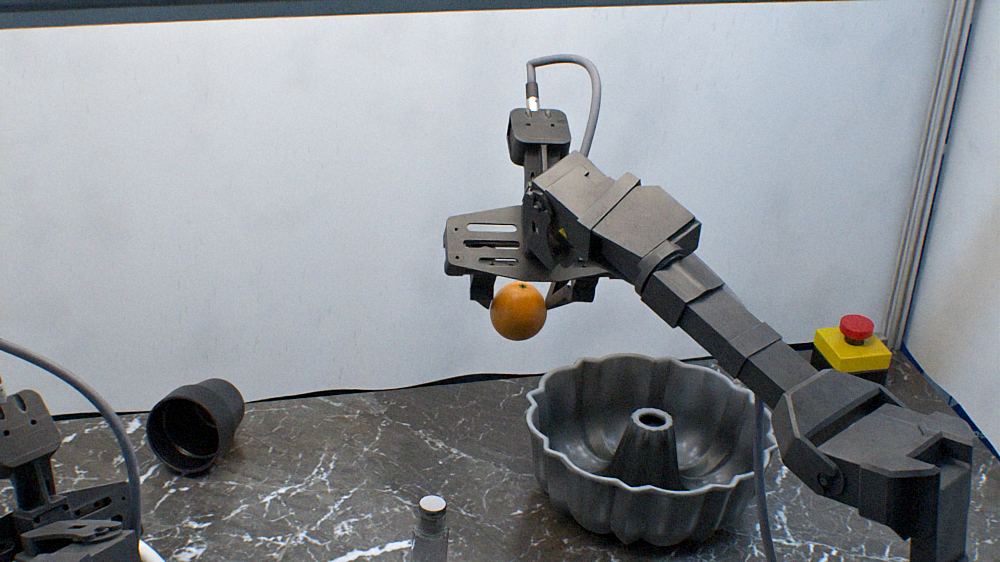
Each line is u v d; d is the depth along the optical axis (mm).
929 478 1132
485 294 1430
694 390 1920
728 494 1734
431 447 1908
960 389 2064
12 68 1690
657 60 1898
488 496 1839
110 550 1080
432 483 1851
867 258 2127
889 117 2033
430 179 1883
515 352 2036
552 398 1884
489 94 1863
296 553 1730
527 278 1394
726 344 1225
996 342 1978
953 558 1174
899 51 1991
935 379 2106
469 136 1876
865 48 1972
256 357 1931
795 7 1911
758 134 1980
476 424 1953
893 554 1805
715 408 1910
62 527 1127
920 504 1144
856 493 1153
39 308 1832
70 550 1086
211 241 1840
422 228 1911
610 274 1424
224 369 1922
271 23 1741
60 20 586
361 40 1786
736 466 1880
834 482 1160
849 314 2164
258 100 1778
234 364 1923
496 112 1879
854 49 1968
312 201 1859
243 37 1739
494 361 2041
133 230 1814
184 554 1714
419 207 1896
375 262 1918
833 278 2128
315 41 1767
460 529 1786
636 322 2064
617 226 1272
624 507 1722
